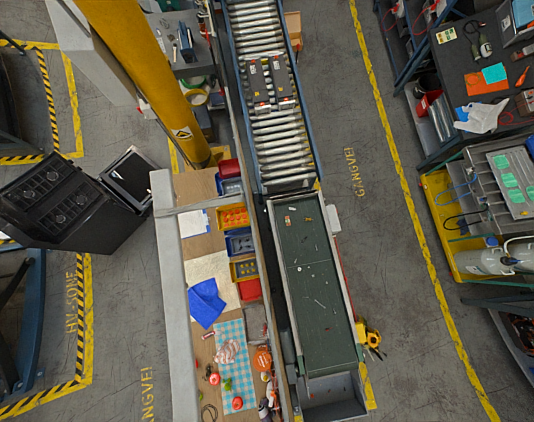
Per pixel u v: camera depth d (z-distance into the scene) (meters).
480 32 2.760
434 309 3.076
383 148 3.477
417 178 3.395
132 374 2.927
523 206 2.400
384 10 3.700
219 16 3.871
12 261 3.168
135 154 3.235
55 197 2.490
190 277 2.252
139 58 1.513
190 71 2.776
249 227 2.145
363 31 3.832
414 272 3.157
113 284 3.114
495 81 2.654
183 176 2.439
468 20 2.787
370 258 3.187
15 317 3.052
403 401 2.890
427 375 2.941
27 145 3.242
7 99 3.352
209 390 2.086
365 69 3.712
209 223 2.351
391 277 3.144
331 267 2.317
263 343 2.154
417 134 3.518
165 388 2.900
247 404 2.067
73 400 2.893
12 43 3.612
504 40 2.716
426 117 3.345
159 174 1.274
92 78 1.542
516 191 2.425
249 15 2.912
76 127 3.510
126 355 2.964
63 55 3.706
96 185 2.507
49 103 3.568
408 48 3.551
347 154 3.459
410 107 3.386
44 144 3.457
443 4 2.753
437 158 3.236
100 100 3.591
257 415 2.054
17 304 3.077
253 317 2.189
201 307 2.199
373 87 3.657
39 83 3.619
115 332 3.010
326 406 2.823
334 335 2.206
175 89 1.864
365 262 3.177
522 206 2.401
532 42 2.721
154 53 1.556
